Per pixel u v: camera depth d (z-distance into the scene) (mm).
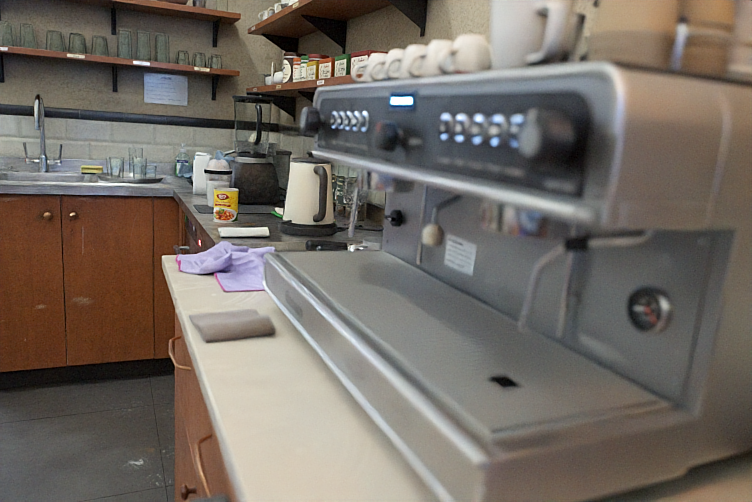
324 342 813
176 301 1139
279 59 3193
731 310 544
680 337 576
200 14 2816
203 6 2847
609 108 450
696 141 476
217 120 3126
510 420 524
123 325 2614
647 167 460
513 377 621
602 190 458
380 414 646
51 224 2408
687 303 568
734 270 533
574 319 708
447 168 664
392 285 940
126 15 2851
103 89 2881
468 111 623
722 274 537
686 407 574
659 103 456
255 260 1271
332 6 2045
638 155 454
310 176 1705
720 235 538
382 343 686
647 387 615
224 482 849
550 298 746
